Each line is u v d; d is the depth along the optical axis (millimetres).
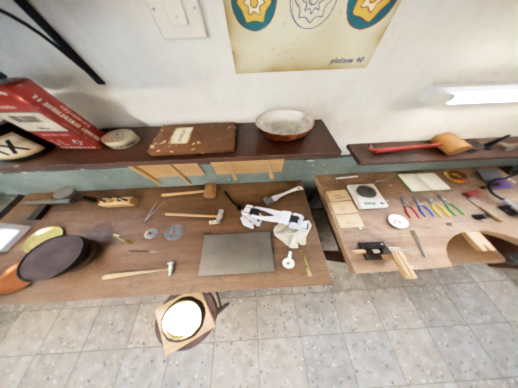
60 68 319
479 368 952
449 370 949
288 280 588
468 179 783
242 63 327
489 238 736
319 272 603
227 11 256
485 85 379
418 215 680
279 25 275
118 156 385
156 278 599
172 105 411
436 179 804
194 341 722
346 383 924
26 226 725
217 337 1056
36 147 380
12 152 359
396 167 820
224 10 255
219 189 864
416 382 922
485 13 276
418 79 382
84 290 578
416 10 268
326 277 592
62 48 286
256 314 1129
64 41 277
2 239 680
